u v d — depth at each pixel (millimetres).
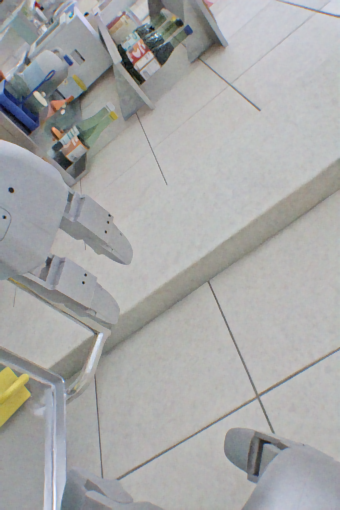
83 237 331
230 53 1370
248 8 1503
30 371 718
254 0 1512
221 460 580
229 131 1085
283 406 570
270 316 669
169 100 1460
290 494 133
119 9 2865
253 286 727
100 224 330
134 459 671
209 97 1276
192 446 620
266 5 1417
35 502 575
